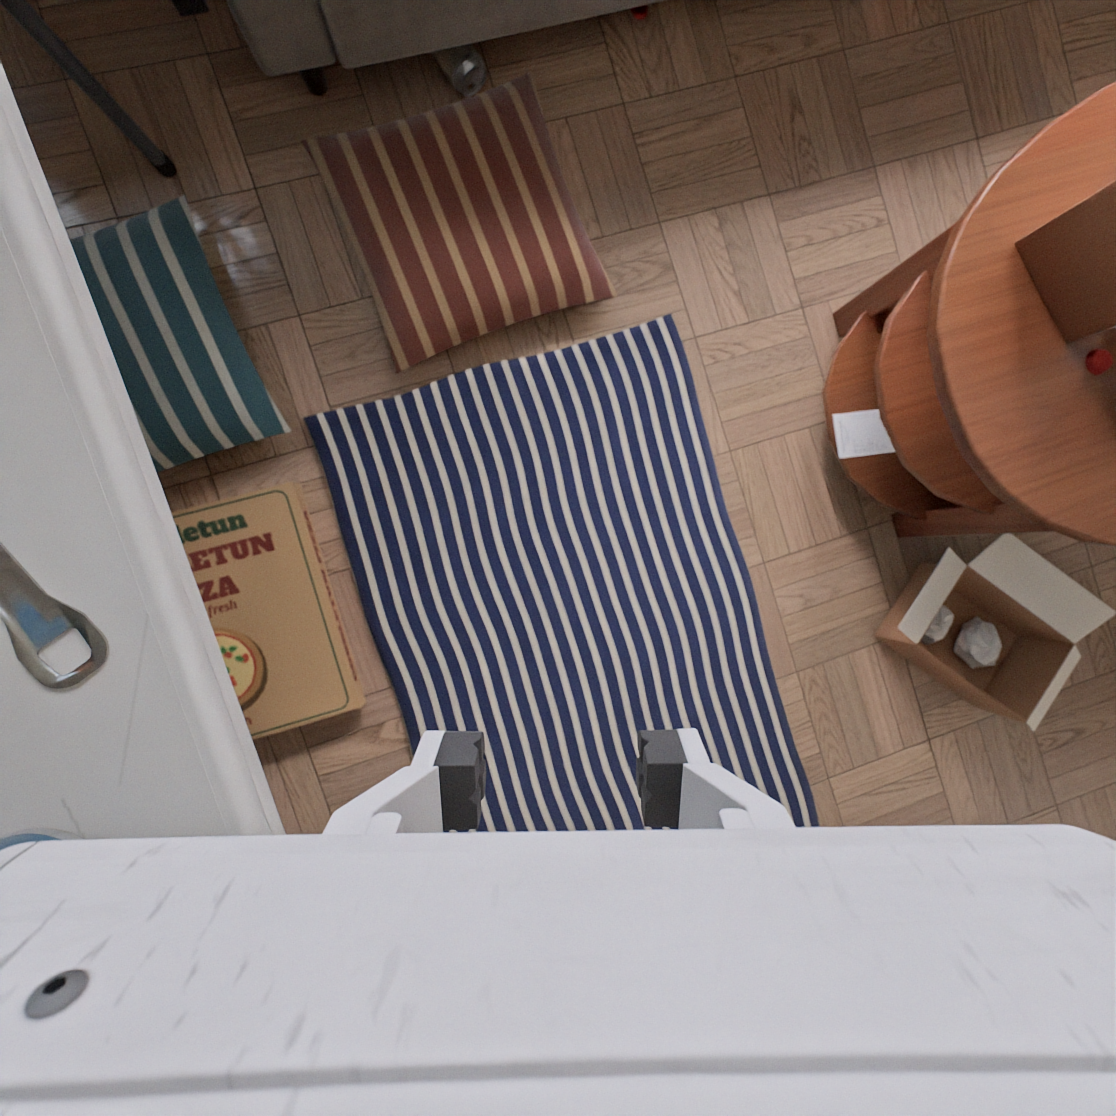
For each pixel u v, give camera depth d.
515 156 1.016
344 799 1.085
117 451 0.354
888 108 1.194
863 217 1.191
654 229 1.139
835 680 1.199
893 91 1.194
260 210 1.051
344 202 1.006
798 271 1.176
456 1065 0.068
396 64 1.076
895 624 1.169
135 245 0.952
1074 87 1.242
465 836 0.102
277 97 1.052
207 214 1.040
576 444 1.120
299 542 1.025
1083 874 0.095
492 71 1.097
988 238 0.723
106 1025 0.072
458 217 1.007
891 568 1.211
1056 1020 0.074
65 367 0.346
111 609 0.351
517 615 1.112
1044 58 1.233
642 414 1.132
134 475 0.359
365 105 1.070
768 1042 0.070
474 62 1.036
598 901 0.089
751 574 1.174
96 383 0.354
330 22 0.883
